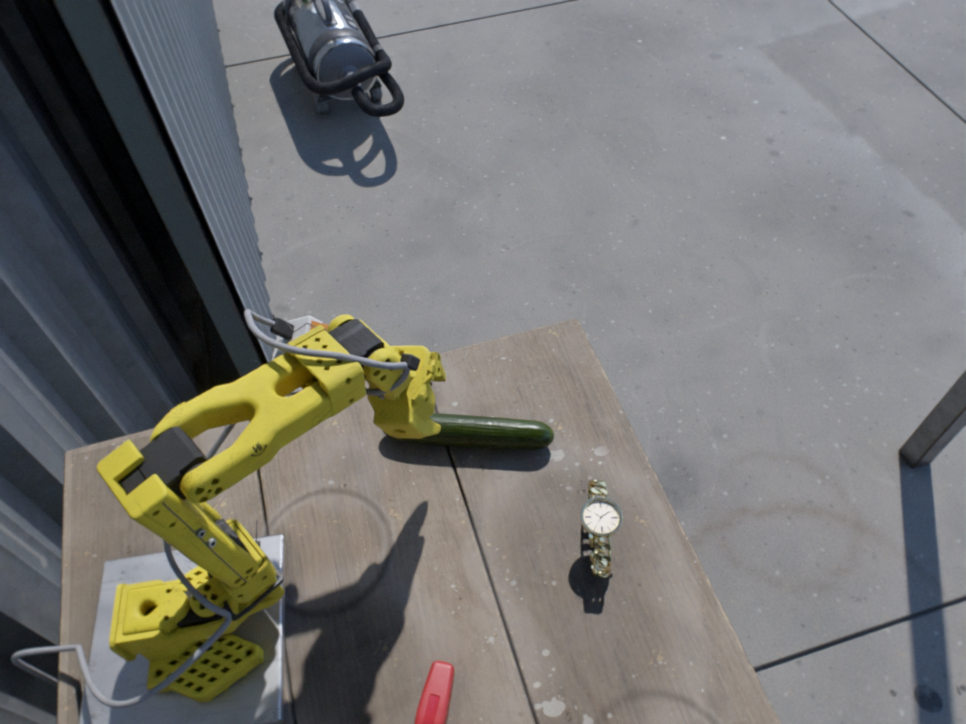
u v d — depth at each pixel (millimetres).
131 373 1308
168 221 1232
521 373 803
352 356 499
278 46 2733
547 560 681
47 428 953
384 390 534
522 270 2060
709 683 617
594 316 1958
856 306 1954
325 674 630
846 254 2062
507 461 742
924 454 1627
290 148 2392
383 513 713
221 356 1913
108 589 663
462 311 1980
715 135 2374
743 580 1541
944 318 1923
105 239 1320
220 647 614
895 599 1511
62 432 995
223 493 731
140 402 1361
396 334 1940
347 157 2360
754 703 608
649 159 2316
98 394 1077
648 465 735
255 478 740
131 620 574
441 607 660
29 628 729
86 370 1055
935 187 2207
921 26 2693
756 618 1496
